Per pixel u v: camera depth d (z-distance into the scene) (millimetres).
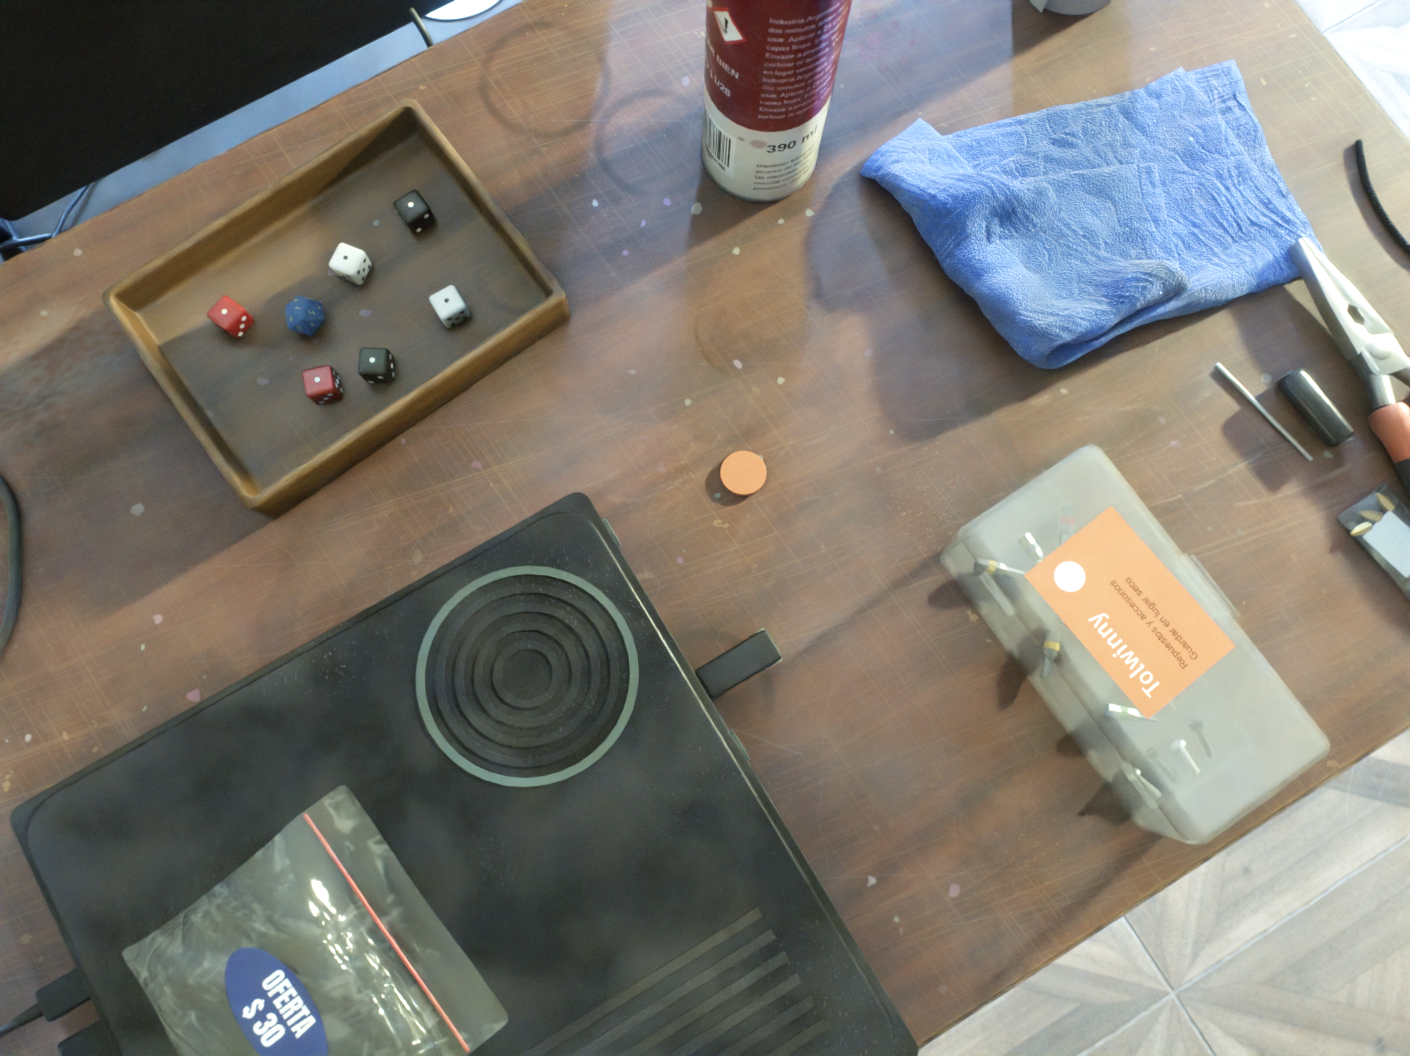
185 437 540
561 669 464
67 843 448
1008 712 514
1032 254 548
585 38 586
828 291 557
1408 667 519
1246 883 1208
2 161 677
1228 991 1185
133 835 449
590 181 569
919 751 510
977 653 520
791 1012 436
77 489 534
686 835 450
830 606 524
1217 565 529
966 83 582
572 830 450
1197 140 570
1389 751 1238
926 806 505
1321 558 530
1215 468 539
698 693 466
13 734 510
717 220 565
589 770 455
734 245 562
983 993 489
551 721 459
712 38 460
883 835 502
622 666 464
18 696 513
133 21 636
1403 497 537
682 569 527
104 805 451
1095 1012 1179
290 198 547
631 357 549
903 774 508
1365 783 1231
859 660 519
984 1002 488
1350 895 1206
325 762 455
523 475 536
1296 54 587
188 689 514
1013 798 506
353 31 739
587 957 440
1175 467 539
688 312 554
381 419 511
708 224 564
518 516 532
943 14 590
